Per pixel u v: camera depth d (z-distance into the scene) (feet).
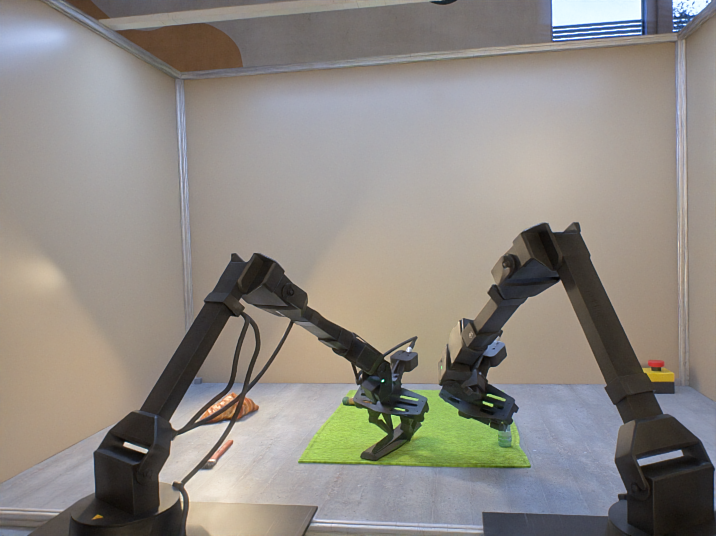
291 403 5.164
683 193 5.271
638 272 5.403
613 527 2.068
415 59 5.556
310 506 2.900
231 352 6.014
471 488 3.263
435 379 5.718
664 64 5.297
